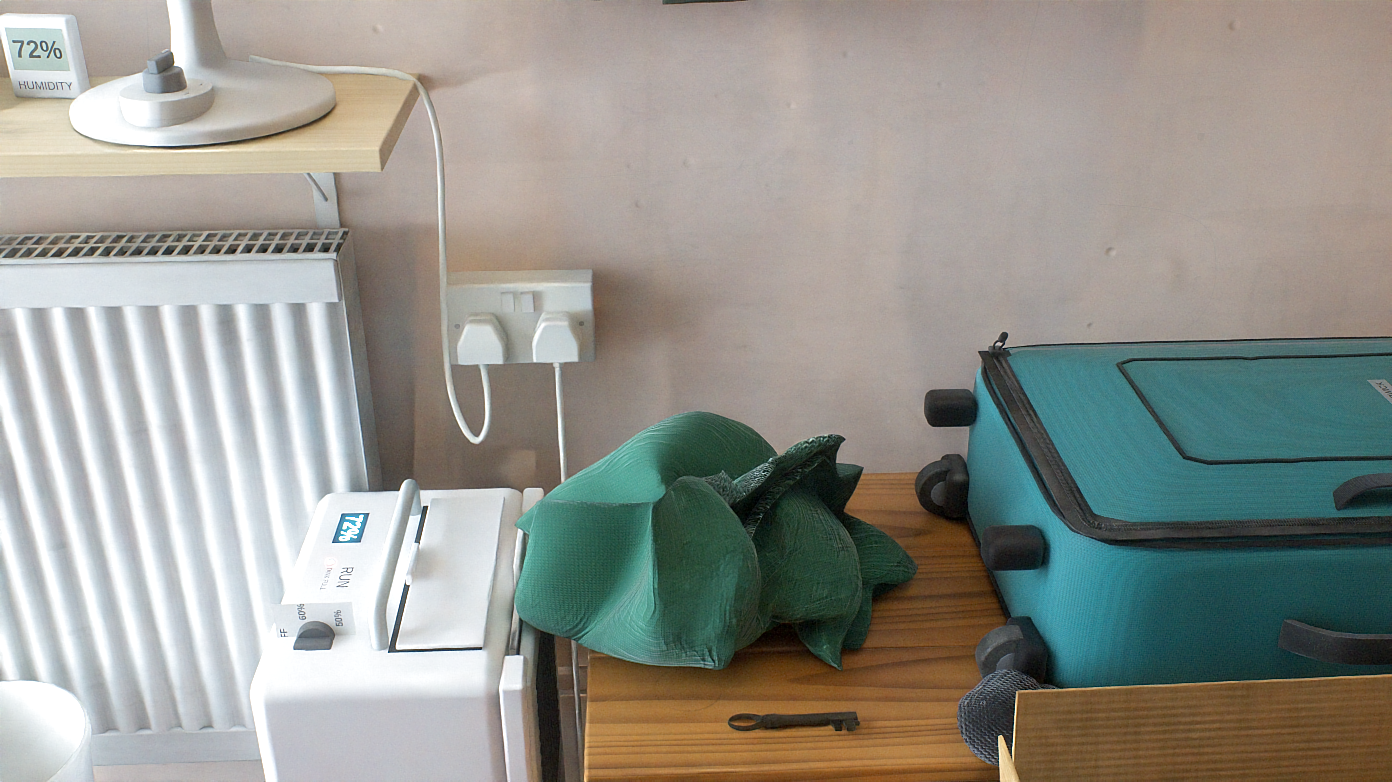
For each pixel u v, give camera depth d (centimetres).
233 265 124.1
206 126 106.2
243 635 142.9
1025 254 138.3
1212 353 125.0
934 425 126.1
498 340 132.8
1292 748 100.6
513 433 144.8
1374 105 132.9
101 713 146.8
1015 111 131.4
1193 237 138.4
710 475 116.6
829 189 134.1
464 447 145.3
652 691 110.6
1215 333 143.5
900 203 135.1
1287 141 134.2
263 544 138.2
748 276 137.9
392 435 144.2
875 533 122.4
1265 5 128.0
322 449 133.8
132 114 105.8
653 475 113.5
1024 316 141.5
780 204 134.6
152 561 138.2
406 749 109.7
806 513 113.8
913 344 142.3
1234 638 104.1
